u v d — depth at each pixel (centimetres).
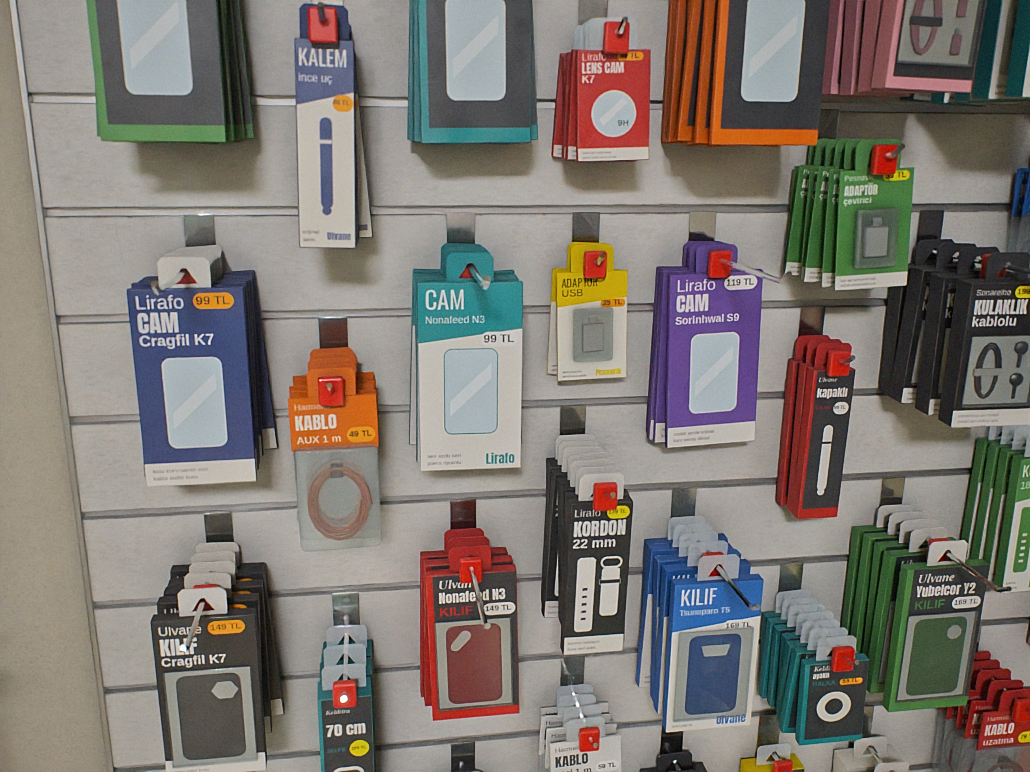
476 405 89.9
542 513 104.2
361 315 95.9
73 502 95.6
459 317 87.3
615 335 96.2
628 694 112.5
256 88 87.7
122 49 73.8
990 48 83.7
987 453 108.4
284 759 107.8
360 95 89.3
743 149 96.3
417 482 100.9
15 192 88.9
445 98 81.9
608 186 95.2
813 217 91.8
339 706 92.4
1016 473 103.1
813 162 96.4
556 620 108.2
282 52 87.2
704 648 97.4
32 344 92.9
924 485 110.7
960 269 93.6
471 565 95.5
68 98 86.3
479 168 92.8
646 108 85.2
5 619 100.2
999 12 82.3
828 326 103.2
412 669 107.3
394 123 90.4
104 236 89.2
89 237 89.1
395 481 100.5
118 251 89.8
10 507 97.0
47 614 100.8
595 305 95.0
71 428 93.7
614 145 85.7
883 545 104.9
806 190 95.2
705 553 97.2
